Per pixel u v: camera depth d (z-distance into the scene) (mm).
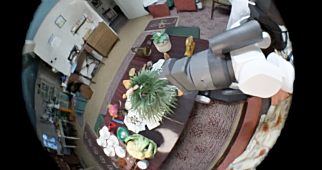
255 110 328
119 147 414
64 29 988
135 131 434
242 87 83
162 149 366
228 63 108
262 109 242
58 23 744
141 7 2136
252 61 64
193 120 850
